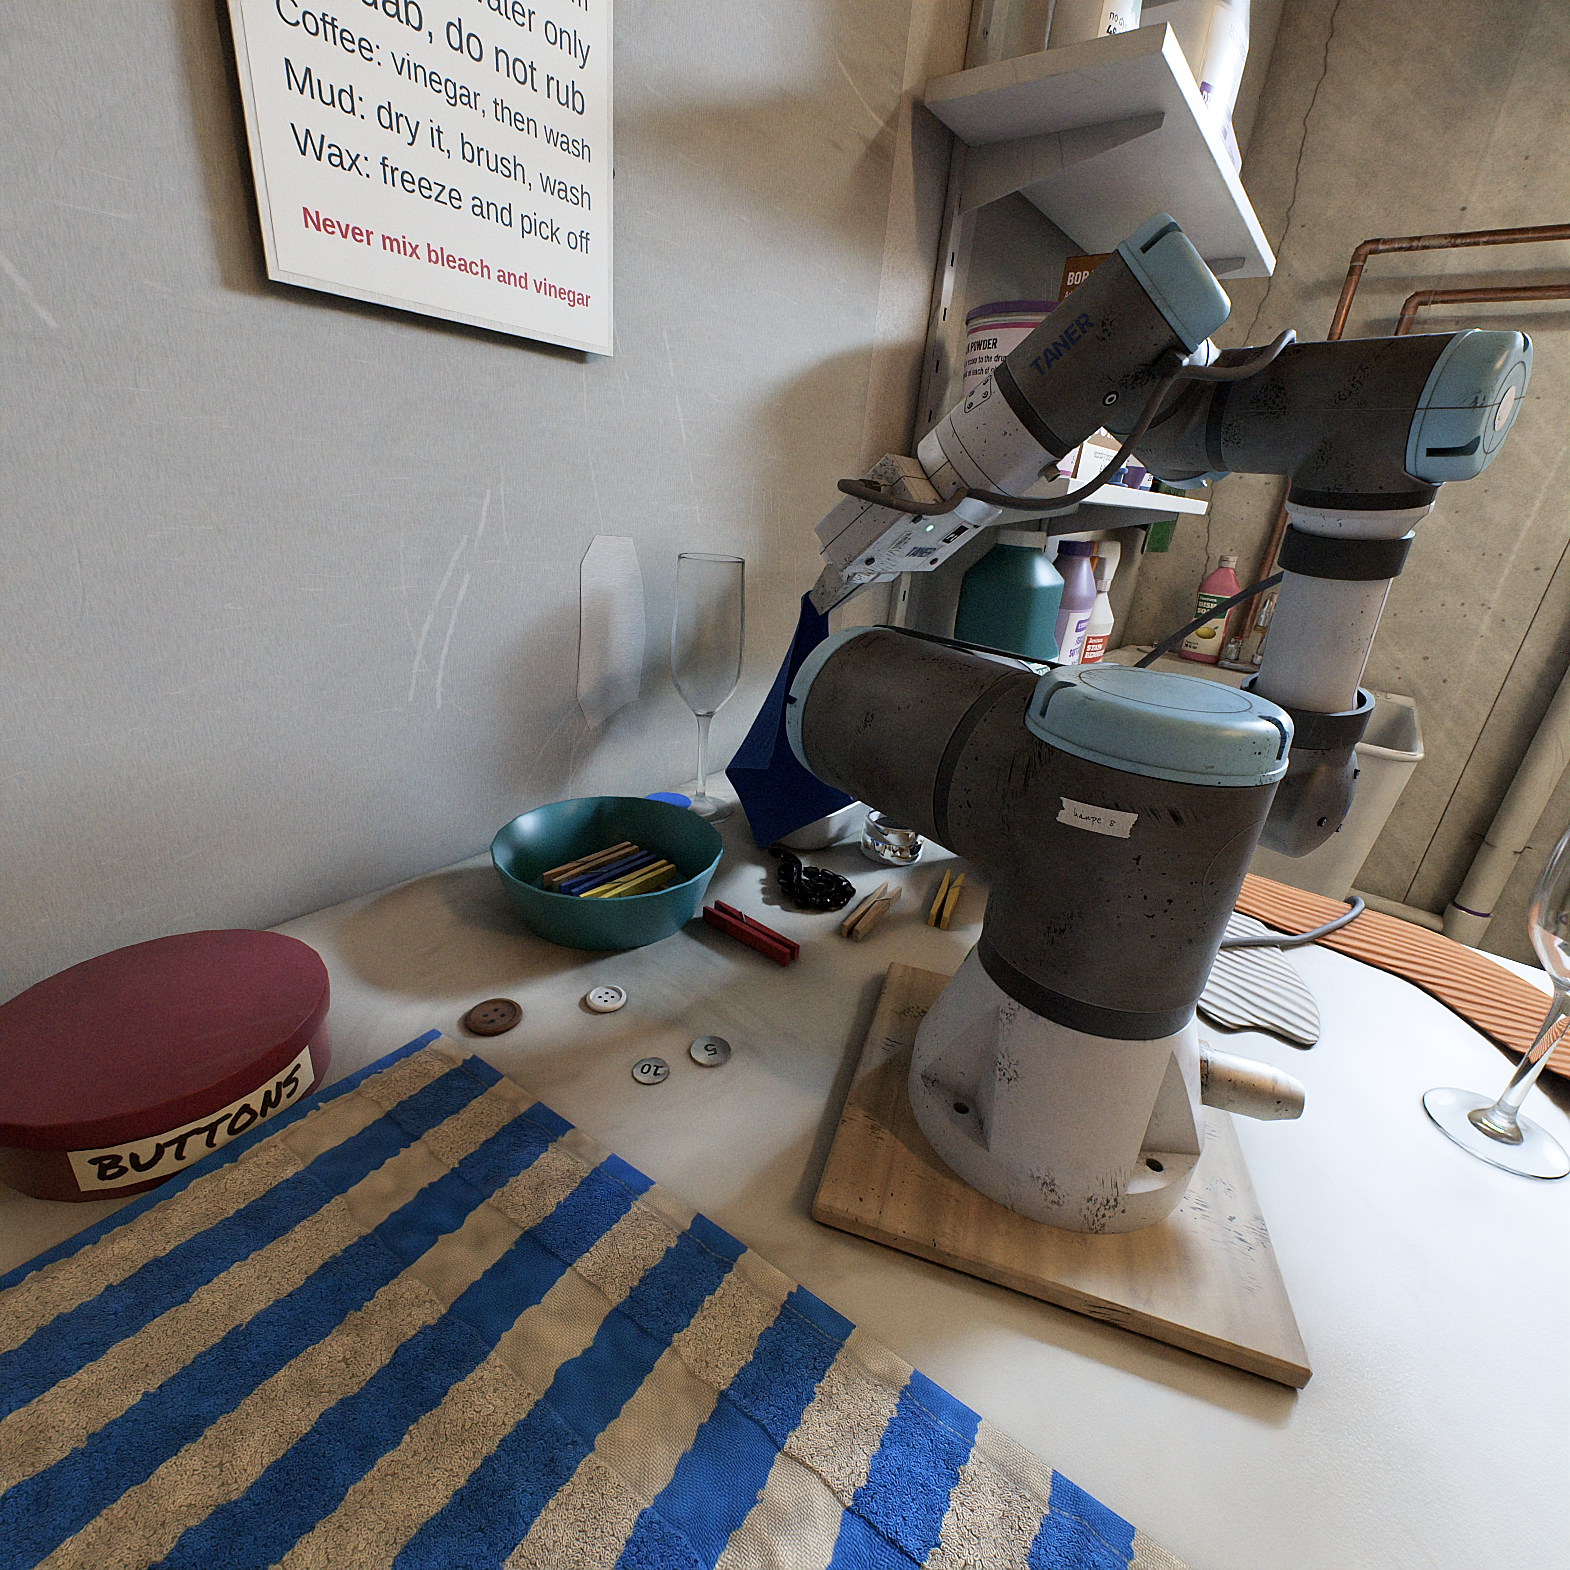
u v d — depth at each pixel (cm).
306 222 36.3
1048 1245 29.1
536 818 53.0
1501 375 31.9
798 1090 36.9
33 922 36.9
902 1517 21.6
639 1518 21.0
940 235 78.5
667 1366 24.6
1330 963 51.9
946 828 32.4
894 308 76.1
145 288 33.4
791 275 63.7
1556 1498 23.8
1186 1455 24.0
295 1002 33.5
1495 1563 22.1
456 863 54.2
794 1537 20.9
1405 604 154.7
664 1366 24.6
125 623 36.2
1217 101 77.2
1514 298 131.0
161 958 35.5
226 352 36.2
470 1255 27.5
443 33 38.4
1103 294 36.1
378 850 49.9
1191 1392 25.7
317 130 35.6
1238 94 137.6
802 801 58.8
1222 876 26.2
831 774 38.5
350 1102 33.3
